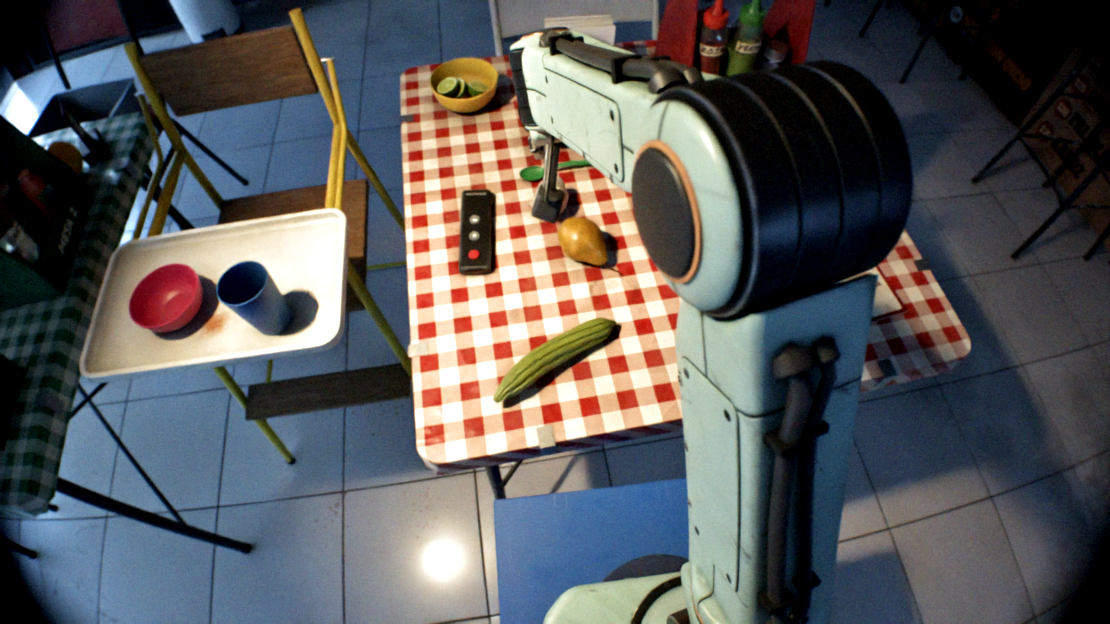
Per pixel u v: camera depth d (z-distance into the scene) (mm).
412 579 1216
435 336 724
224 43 787
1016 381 1477
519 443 648
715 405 178
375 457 1367
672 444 1390
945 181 1905
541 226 826
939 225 1793
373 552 1246
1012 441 1380
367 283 1648
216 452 1364
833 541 199
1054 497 1289
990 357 1519
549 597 567
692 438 209
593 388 686
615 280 774
